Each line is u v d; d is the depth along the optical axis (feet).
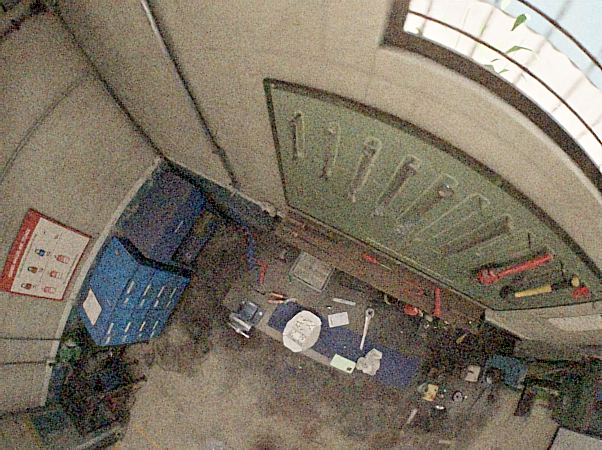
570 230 0.707
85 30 1.136
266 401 5.165
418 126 1.072
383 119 1.129
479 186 1.077
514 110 0.643
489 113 0.703
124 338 4.080
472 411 2.511
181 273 6.345
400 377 3.146
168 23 1.016
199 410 4.887
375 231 2.540
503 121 0.676
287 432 4.663
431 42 0.699
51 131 1.850
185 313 6.358
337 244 3.352
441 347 3.309
